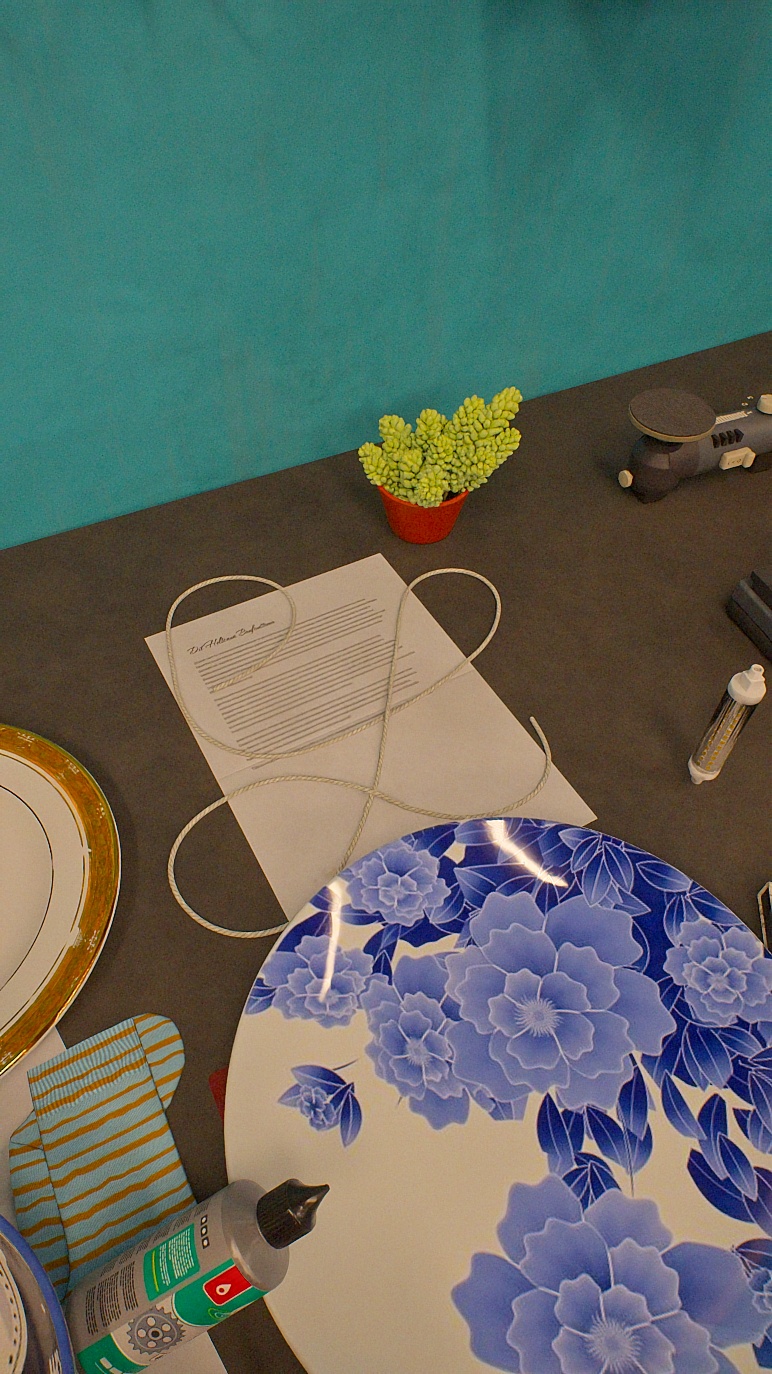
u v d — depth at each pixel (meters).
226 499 0.770
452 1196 0.405
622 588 0.703
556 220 0.761
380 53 0.598
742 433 0.742
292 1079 0.431
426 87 0.629
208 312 0.672
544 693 0.630
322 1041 0.446
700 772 0.560
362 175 0.652
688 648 0.661
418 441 0.684
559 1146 0.419
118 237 0.604
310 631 0.666
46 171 0.555
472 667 0.645
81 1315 0.349
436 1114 0.428
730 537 0.747
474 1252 0.391
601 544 0.738
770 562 0.727
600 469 0.808
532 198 0.734
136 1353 0.341
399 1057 0.445
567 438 0.839
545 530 0.749
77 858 0.518
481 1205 0.403
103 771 0.579
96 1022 0.472
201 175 0.600
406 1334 0.367
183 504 0.764
